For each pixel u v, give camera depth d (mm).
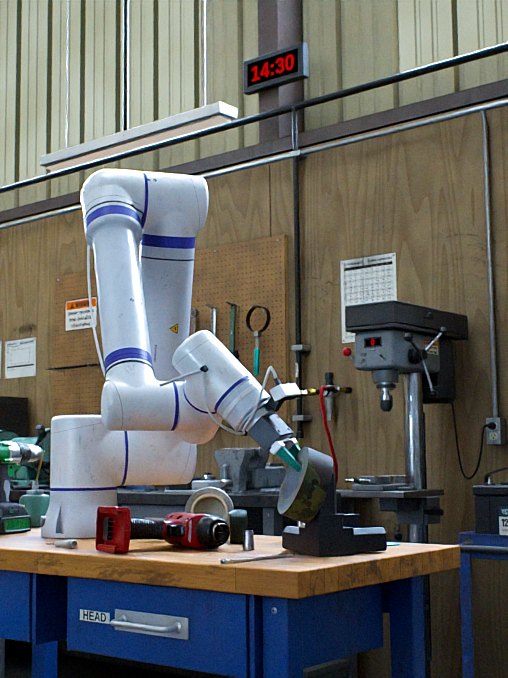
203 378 1914
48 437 4879
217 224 4901
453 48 4378
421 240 4171
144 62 5614
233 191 4851
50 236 5704
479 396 3951
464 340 4011
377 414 4241
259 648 1711
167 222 2332
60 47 6101
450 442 4016
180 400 2003
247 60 4799
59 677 4849
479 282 3989
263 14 4816
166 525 2010
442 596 3986
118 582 1913
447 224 4099
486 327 3955
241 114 5149
